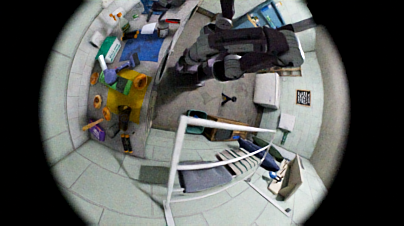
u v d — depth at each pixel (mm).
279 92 1402
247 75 1899
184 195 286
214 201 255
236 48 148
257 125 2265
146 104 446
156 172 408
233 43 130
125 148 399
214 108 1673
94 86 251
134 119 429
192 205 222
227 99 1605
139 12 209
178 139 127
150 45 370
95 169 126
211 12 986
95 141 289
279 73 1458
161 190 279
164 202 202
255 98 1985
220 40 139
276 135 1490
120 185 170
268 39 71
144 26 295
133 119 426
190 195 294
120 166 291
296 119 922
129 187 195
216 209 194
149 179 325
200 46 180
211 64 414
